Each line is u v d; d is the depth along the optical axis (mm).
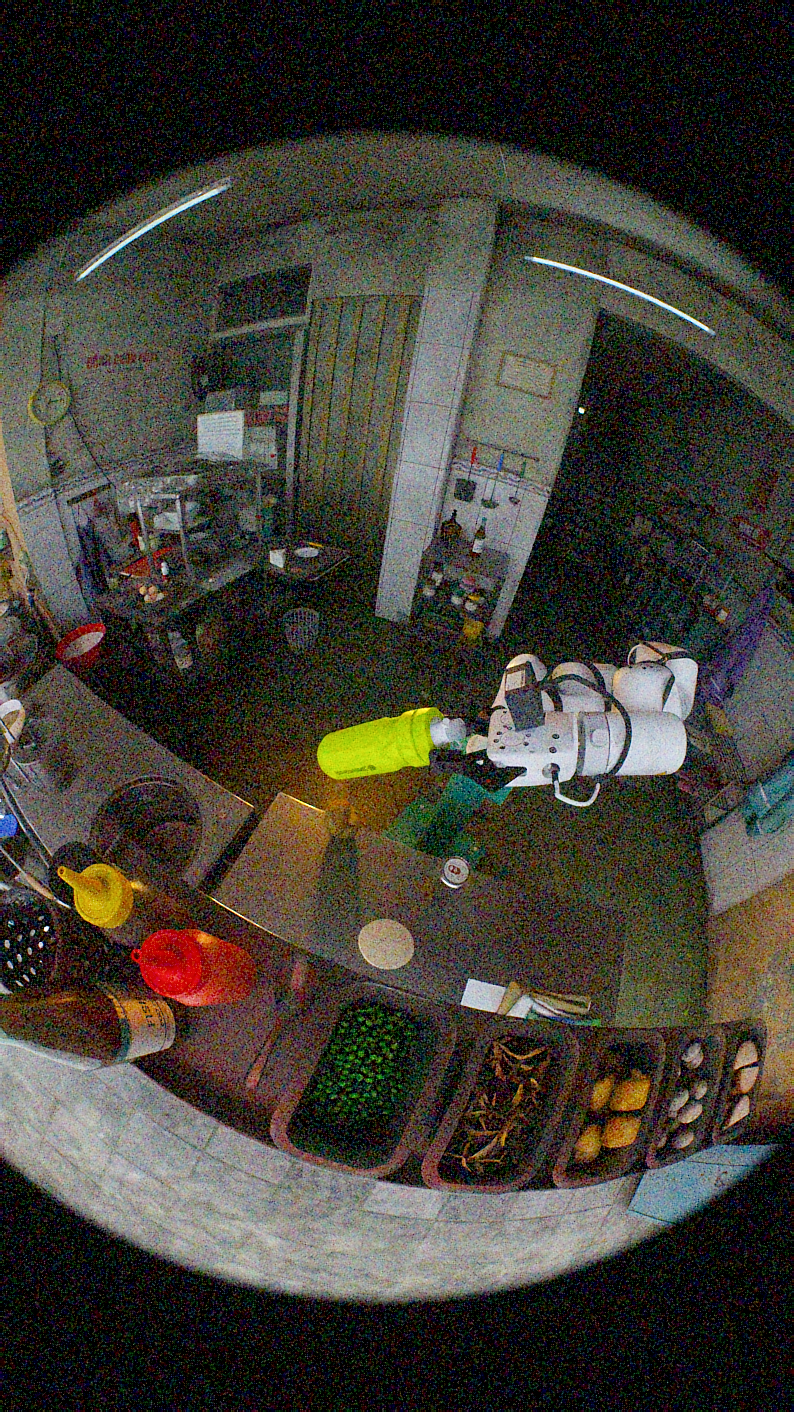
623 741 320
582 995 501
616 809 1717
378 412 1761
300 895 614
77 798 638
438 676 2275
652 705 360
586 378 3310
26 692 813
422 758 415
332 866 665
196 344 1405
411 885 658
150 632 1666
